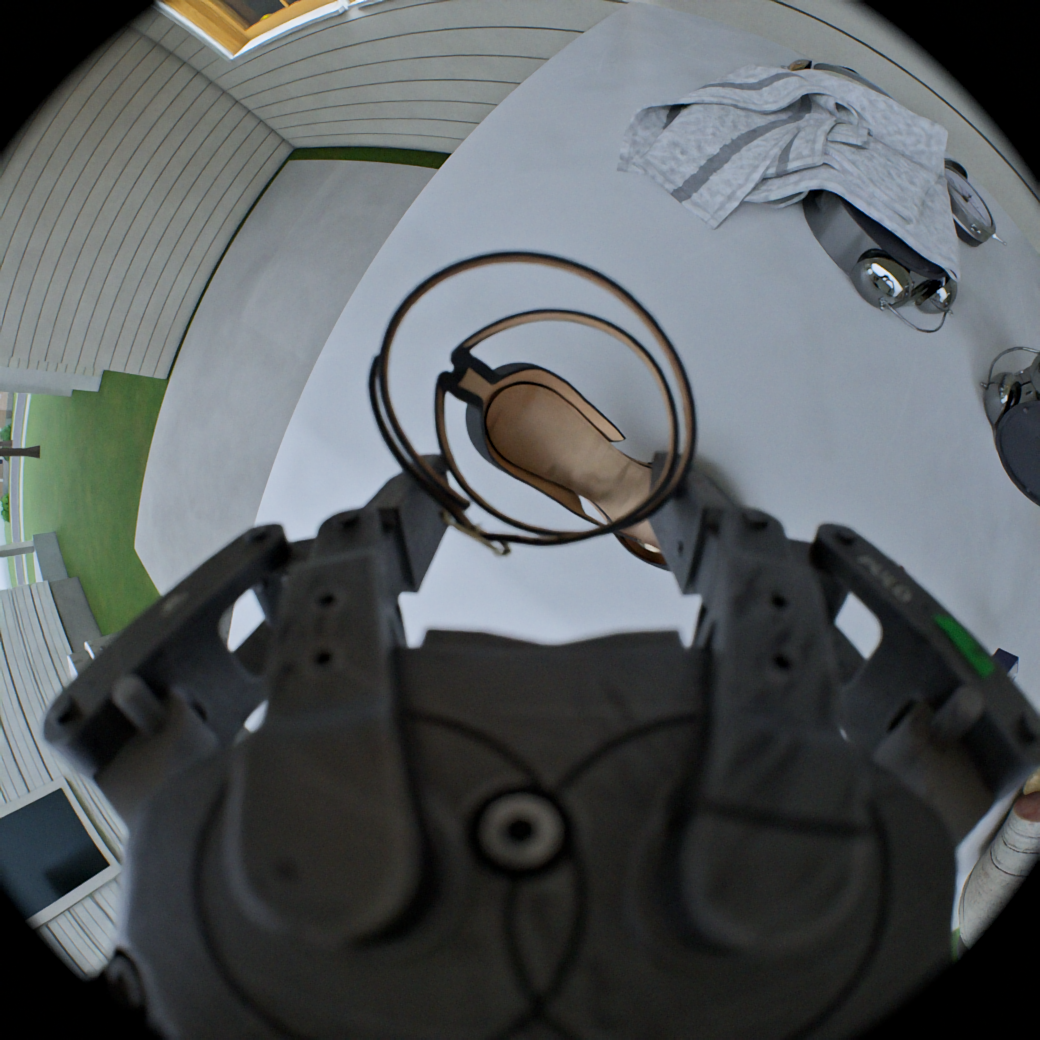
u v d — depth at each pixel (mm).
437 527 98
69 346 923
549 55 463
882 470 212
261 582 59
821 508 232
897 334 190
